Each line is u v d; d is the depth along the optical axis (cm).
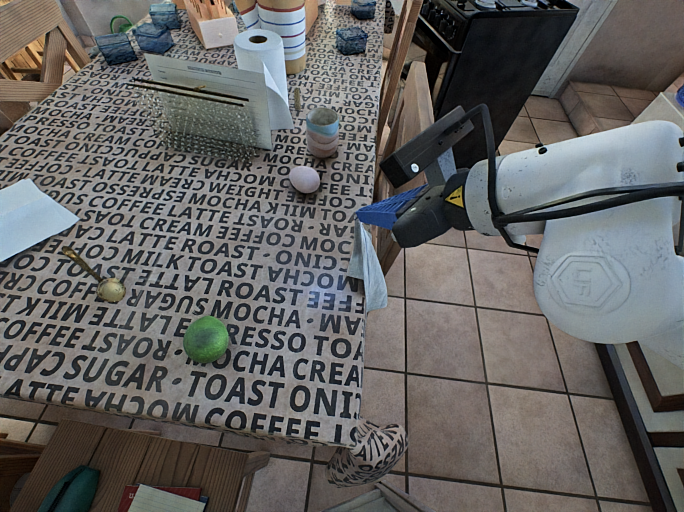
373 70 102.9
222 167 72.8
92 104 84.2
